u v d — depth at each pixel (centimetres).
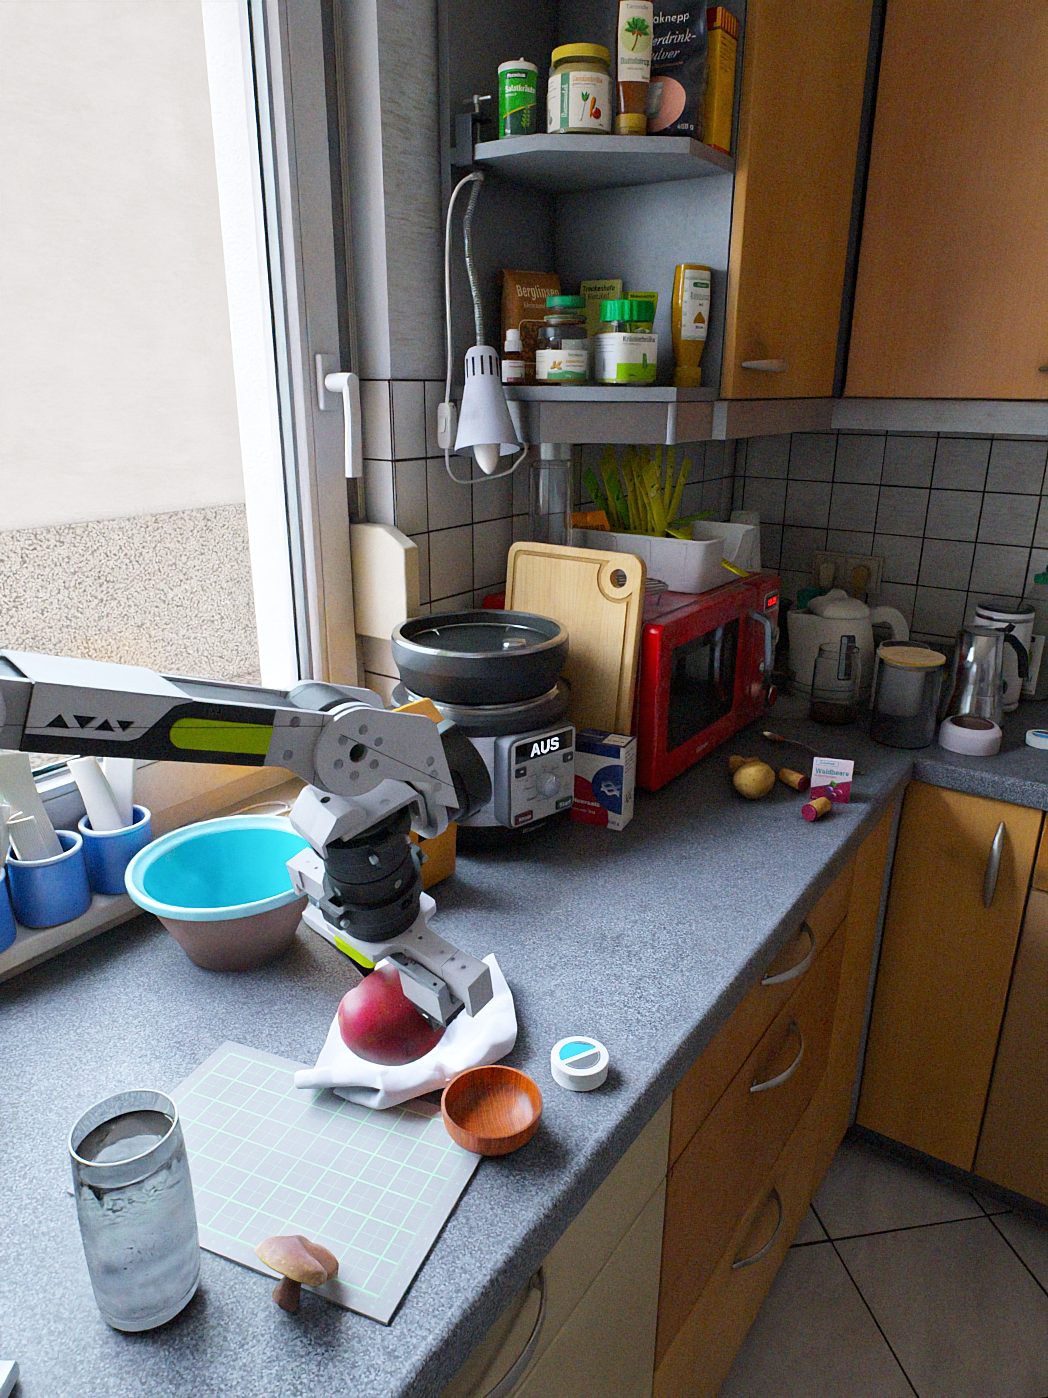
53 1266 63.1
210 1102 77.2
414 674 113.4
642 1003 90.3
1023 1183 160.3
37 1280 62.1
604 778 123.8
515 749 111.5
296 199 110.4
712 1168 106.1
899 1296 154.1
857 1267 159.1
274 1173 70.3
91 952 97.7
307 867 68.8
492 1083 77.3
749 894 109.8
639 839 122.8
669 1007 89.7
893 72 151.2
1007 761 149.3
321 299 116.0
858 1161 180.9
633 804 133.0
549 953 98.1
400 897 60.7
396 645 115.1
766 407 144.6
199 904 101.4
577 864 116.3
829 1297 153.8
